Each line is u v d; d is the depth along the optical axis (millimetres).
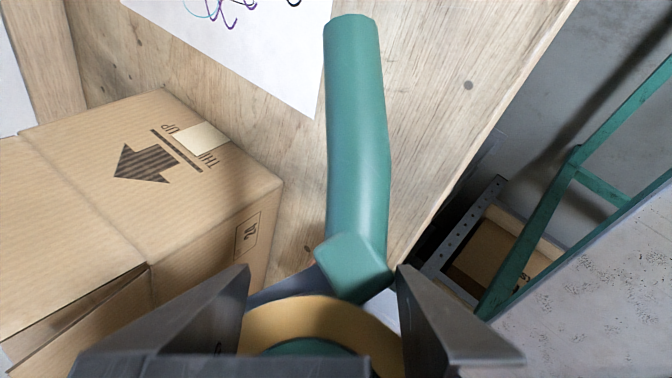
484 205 1188
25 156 430
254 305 233
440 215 1534
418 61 318
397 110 350
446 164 345
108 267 365
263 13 394
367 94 210
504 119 1220
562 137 1144
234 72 461
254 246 537
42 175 419
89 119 491
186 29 479
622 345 422
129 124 501
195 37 475
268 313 183
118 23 566
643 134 1027
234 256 506
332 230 201
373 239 196
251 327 182
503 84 286
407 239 414
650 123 1008
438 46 303
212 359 94
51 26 643
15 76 665
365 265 191
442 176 353
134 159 464
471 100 306
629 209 378
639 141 1038
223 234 452
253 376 91
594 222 1198
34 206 389
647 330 399
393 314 225
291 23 378
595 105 1061
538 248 1189
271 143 479
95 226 392
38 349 314
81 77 727
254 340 181
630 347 418
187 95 543
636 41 953
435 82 317
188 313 126
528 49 267
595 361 450
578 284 420
